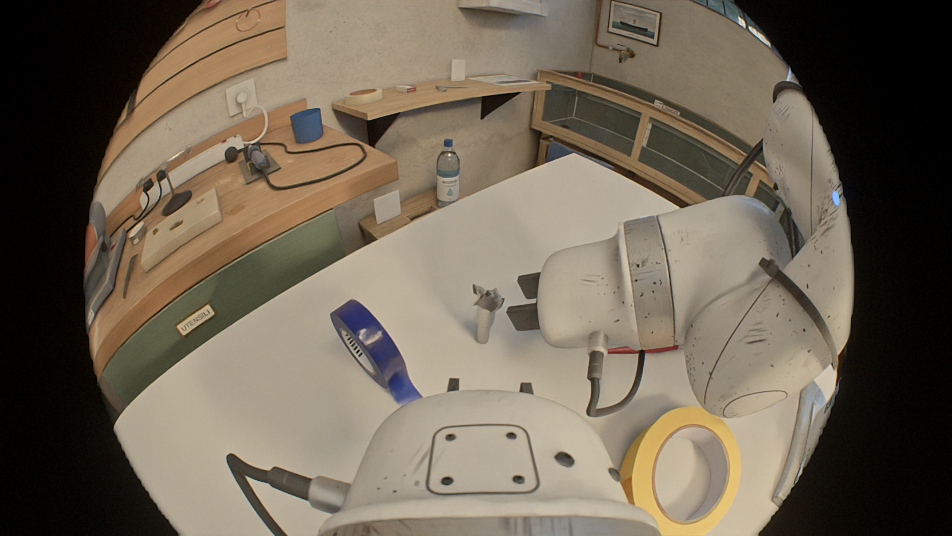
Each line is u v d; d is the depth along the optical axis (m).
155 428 0.150
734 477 0.136
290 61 0.587
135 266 0.292
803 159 0.057
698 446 0.182
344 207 1.016
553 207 0.408
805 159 0.055
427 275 0.309
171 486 0.115
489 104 1.147
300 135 0.550
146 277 0.278
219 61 0.421
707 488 0.153
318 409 0.206
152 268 0.291
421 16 0.745
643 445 0.171
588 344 0.156
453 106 1.081
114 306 0.228
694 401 0.212
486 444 0.063
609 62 1.386
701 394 0.109
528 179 0.461
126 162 0.336
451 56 0.926
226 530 0.114
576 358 0.248
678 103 1.227
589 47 1.380
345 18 0.602
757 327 0.078
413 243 0.343
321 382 0.222
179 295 0.313
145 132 0.355
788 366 0.064
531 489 0.050
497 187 0.437
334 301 0.280
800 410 0.167
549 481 0.053
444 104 1.047
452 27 0.843
